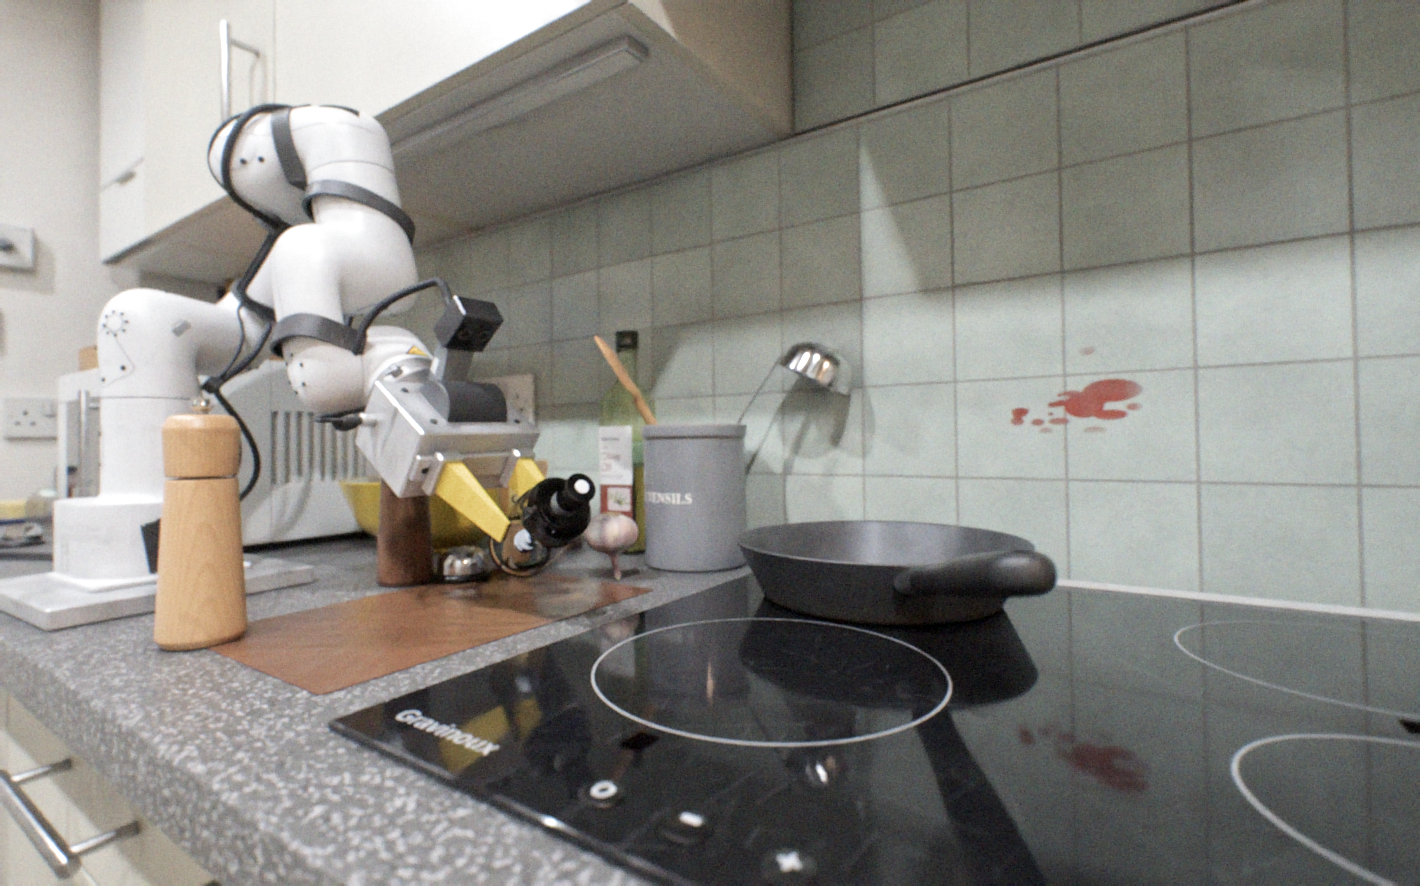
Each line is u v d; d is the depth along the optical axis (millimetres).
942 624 483
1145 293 598
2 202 1355
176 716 354
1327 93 530
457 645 469
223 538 483
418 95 697
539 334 1053
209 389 682
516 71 653
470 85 678
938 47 703
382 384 551
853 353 755
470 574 679
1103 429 616
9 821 658
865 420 747
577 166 881
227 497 488
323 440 962
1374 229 514
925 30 711
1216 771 271
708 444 719
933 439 704
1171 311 587
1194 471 577
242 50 937
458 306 550
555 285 1033
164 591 467
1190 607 524
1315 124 534
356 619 542
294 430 926
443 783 278
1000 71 666
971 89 684
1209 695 349
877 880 207
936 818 240
